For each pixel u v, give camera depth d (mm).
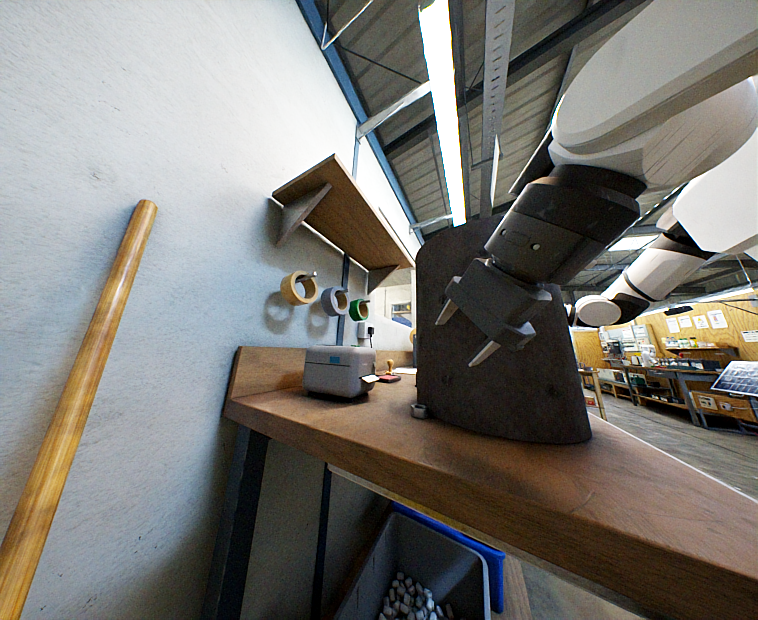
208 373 404
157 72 371
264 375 479
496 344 224
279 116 621
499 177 5037
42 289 254
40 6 269
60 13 282
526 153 4484
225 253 450
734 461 1899
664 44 95
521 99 3502
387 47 2775
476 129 3904
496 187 5336
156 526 324
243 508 370
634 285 463
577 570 138
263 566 469
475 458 217
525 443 259
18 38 253
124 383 307
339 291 672
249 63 542
